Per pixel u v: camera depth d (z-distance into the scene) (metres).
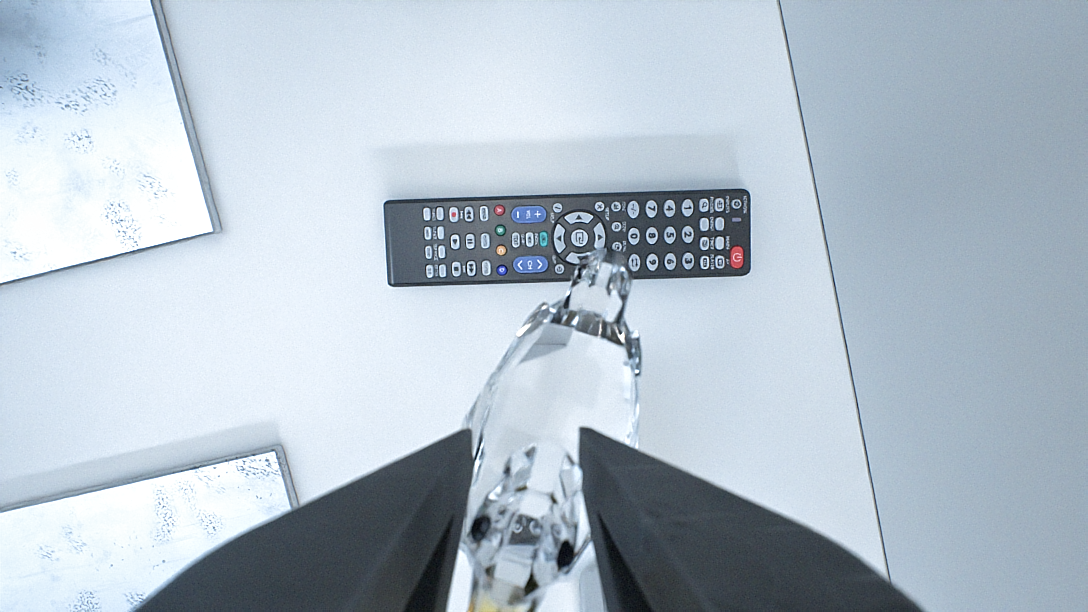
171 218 0.457
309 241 0.468
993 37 0.255
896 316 0.388
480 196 0.465
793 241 0.467
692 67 0.455
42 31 0.444
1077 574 0.278
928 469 0.392
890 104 0.341
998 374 0.302
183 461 0.485
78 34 0.445
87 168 0.453
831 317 0.472
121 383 0.479
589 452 0.133
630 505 0.103
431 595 0.116
